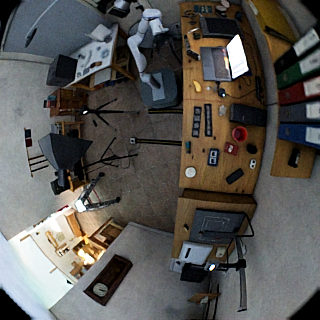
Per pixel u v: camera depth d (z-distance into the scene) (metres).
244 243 0.694
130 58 1.621
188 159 0.957
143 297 0.819
